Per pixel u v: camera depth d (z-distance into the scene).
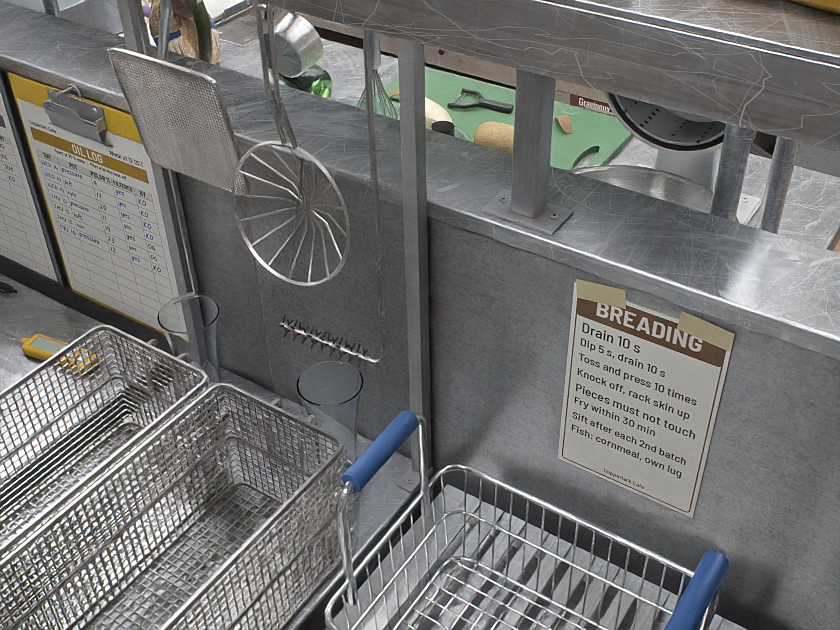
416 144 0.845
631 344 0.854
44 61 1.136
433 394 1.047
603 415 0.919
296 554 0.926
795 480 0.834
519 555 0.983
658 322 0.824
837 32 0.406
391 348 1.045
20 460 1.049
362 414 1.140
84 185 1.192
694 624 0.648
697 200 1.386
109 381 1.122
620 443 0.926
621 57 0.441
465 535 1.036
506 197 0.885
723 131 1.294
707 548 0.937
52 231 1.318
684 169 1.459
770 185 1.112
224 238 1.108
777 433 0.818
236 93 1.064
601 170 1.429
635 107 1.374
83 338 1.065
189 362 1.065
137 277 1.236
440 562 1.010
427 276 0.945
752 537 0.897
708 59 0.419
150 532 1.044
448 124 1.138
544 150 0.825
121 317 1.337
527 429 0.992
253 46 2.009
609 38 0.440
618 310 0.842
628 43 0.436
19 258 1.388
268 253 1.077
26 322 1.310
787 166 1.091
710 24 0.414
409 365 1.009
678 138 1.349
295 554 0.924
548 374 0.933
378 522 1.051
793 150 1.079
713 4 0.431
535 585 0.956
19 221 1.331
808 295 0.774
